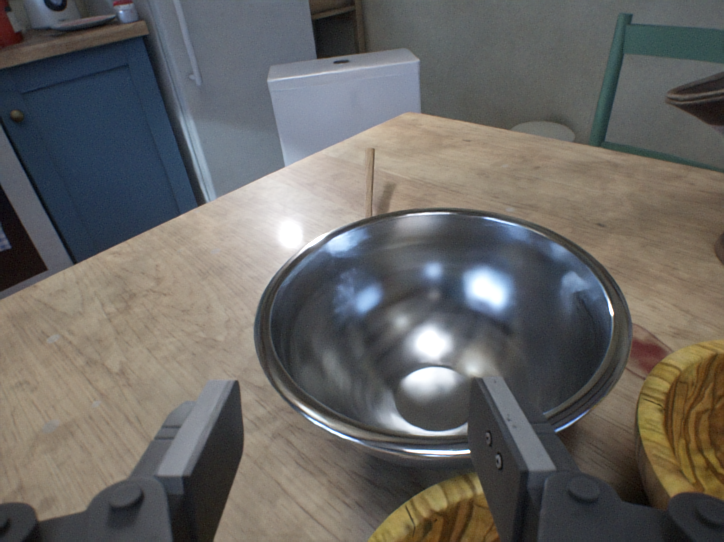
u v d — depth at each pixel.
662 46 0.851
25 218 1.397
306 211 0.621
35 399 0.394
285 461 0.325
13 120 1.291
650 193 0.573
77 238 1.550
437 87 2.224
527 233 0.351
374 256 0.390
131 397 0.386
